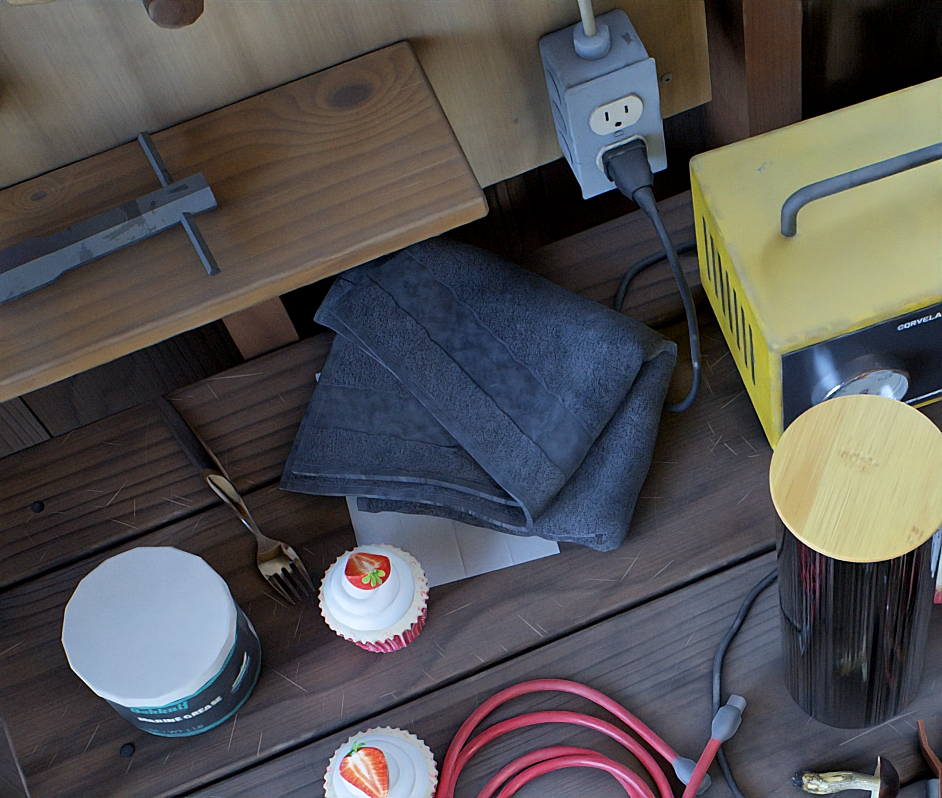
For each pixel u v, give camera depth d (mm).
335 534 1269
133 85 1032
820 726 1222
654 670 1236
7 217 1048
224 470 1271
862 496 975
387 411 1272
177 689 1151
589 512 1244
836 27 1421
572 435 1240
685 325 1320
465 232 1447
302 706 1228
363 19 1062
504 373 1272
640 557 1262
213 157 1060
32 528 1271
